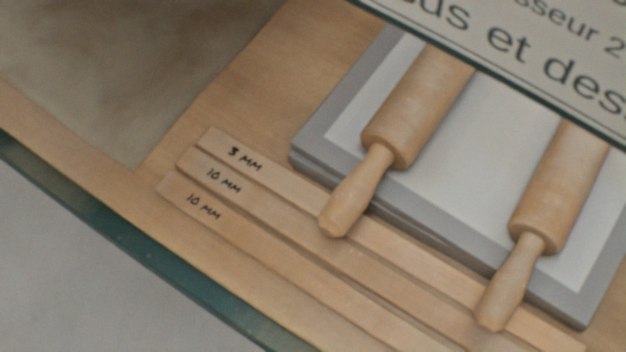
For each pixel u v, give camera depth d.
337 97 0.667
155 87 0.721
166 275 0.653
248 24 0.751
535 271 0.589
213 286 0.647
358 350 0.603
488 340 0.593
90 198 0.687
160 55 0.738
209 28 0.751
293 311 0.620
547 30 0.106
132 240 0.668
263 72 0.725
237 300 0.641
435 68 0.619
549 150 0.599
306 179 0.673
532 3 0.103
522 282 0.549
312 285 0.619
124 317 0.876
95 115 0.709
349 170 0.634
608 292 0.617
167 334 0.866
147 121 0.704
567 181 0.570
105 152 0.691
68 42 0.750
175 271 0.654
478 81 0.671
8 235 0.926
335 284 0.619
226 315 0.635
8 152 0.712
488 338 0.594
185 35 0.748
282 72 0.725
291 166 0.679
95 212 0.681
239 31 0.748
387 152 0.602
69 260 0.909
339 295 0.615
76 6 0.772
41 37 0.755
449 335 0.596
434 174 0.631
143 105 0.712
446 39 0.124
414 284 0.617
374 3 0.128
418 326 0.611
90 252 0.914
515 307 0.546
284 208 0.651
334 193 0.589
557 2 0.100
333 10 0.757
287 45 0.739
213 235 0.652
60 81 0.729
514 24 0.110
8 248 0.918
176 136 0.697
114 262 0.907
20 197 0.950
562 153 0.584
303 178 0.674
